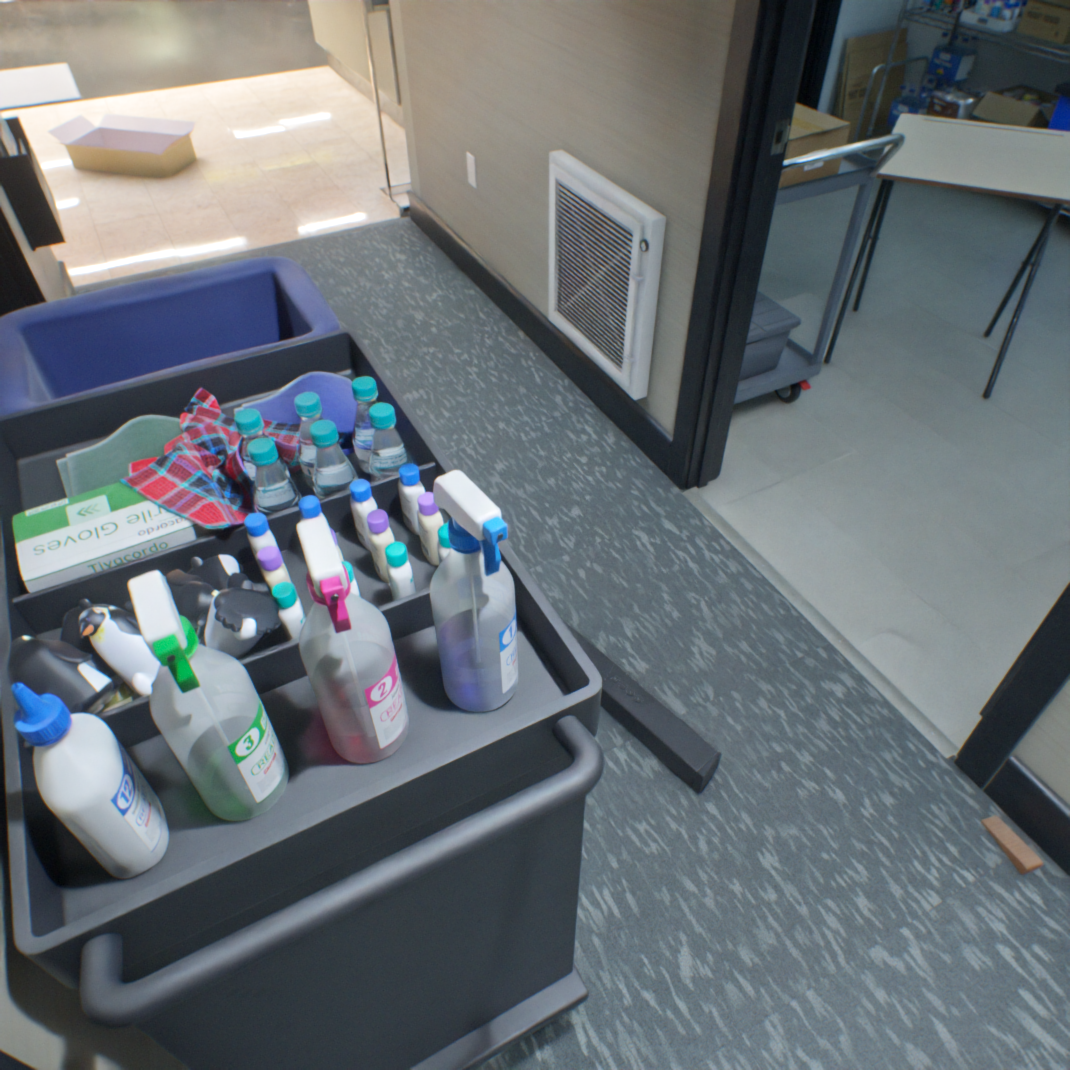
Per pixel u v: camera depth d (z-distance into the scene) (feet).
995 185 7.919
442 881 2.927
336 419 3.834
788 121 6.034
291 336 5.116
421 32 10.504
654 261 7.378
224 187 14.263
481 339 10.560
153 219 13.323
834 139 7.192
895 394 9.560
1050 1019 4.914
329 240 12.714
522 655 2.908
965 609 7.198
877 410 9.338
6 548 3.044
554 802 2.250
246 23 22.481
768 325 8.457
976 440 8.917
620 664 6.807
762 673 6.726
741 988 5.040
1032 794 5.550
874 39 14.621
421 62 10.830
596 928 5.299
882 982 5.059
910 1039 4.841
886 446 8.862
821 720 6.399
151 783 2.567
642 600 7.313
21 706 1.932
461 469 8.667
